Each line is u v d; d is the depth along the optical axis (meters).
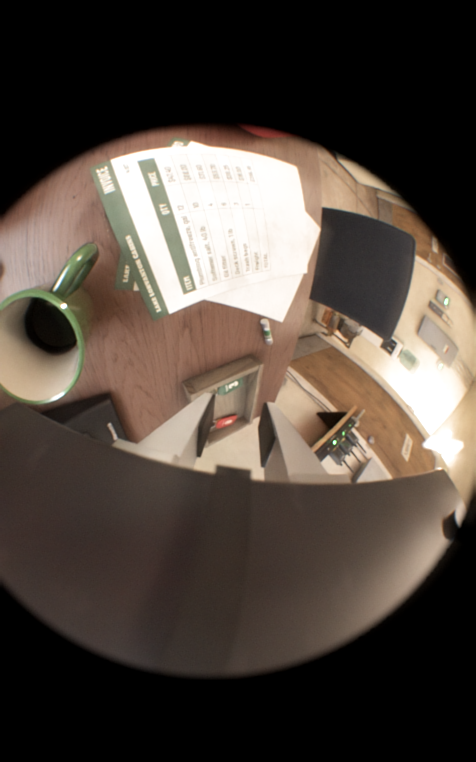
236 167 0.053
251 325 0.253
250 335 0.268
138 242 0.105
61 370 0.105
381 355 1.802
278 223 0.131
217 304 0.202
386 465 0.621
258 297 0.219
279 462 0.051
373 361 1.995
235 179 0.070
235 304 0.212
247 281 0.190
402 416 0.850
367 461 0.618
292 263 0.189
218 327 0.229
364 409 0.851
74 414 0.172
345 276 0.353
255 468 0.719
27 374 0.081
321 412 0.869
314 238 0.160
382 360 1.813
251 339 0.275
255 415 0.498
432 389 0.959
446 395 0.678
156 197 0.072
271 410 0.079
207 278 0.167
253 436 0.831
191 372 0.265
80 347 0.079
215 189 0.079
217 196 0.088
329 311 1.192
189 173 0.055
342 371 1.211
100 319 0.144
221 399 0.344
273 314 0.256
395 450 0.670
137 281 0.136
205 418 0.070
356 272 0.306
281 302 0.243
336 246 0.294
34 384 0.084
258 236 0.143
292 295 0.241
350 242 0.239
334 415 0.782
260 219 0.123
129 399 0.240
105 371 0.189
